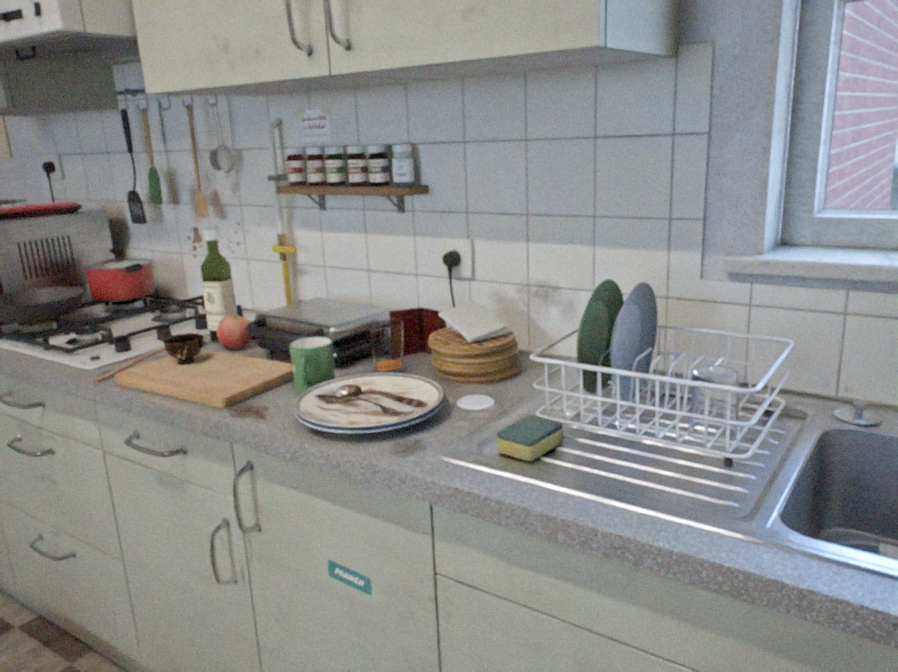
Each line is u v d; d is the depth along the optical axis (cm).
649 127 134.7
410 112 163.9
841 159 267.8
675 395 132.5
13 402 177.6
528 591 104.6
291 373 150.3
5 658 209.4
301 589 136.0
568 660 103.6
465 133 157.1
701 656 91.2
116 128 227.7
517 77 147.1
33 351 177.8
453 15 115.8
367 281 184.0
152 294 239.2
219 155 203.8
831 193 259.2
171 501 154.8
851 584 77.9
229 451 138.3
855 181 305.2
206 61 150.6
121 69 218.9
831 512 118.3
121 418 158.0
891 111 381.0
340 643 133.3
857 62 269.1
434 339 148.3
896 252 126.0
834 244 133.7
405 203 171.0
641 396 133.3
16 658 209.2
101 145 234.5
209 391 139.6
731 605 87.2
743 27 122.7
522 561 103.9
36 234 212.7
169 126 212.9
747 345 134.4
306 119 182.0
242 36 143.0
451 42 117.2
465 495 101.7
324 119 178.7
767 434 115.8
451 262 162.4
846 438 116.1
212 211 211.5
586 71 138.8
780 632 84.5
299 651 141.4
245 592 147.2
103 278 207.4
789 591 78.6
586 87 139.5
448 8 116.0
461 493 102.0
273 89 165.6
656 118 133.5
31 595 211.4
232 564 147.4
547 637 104.8
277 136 189.2
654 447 113.0
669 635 93.1
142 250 236.2
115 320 191.2
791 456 106.6
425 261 171.9
